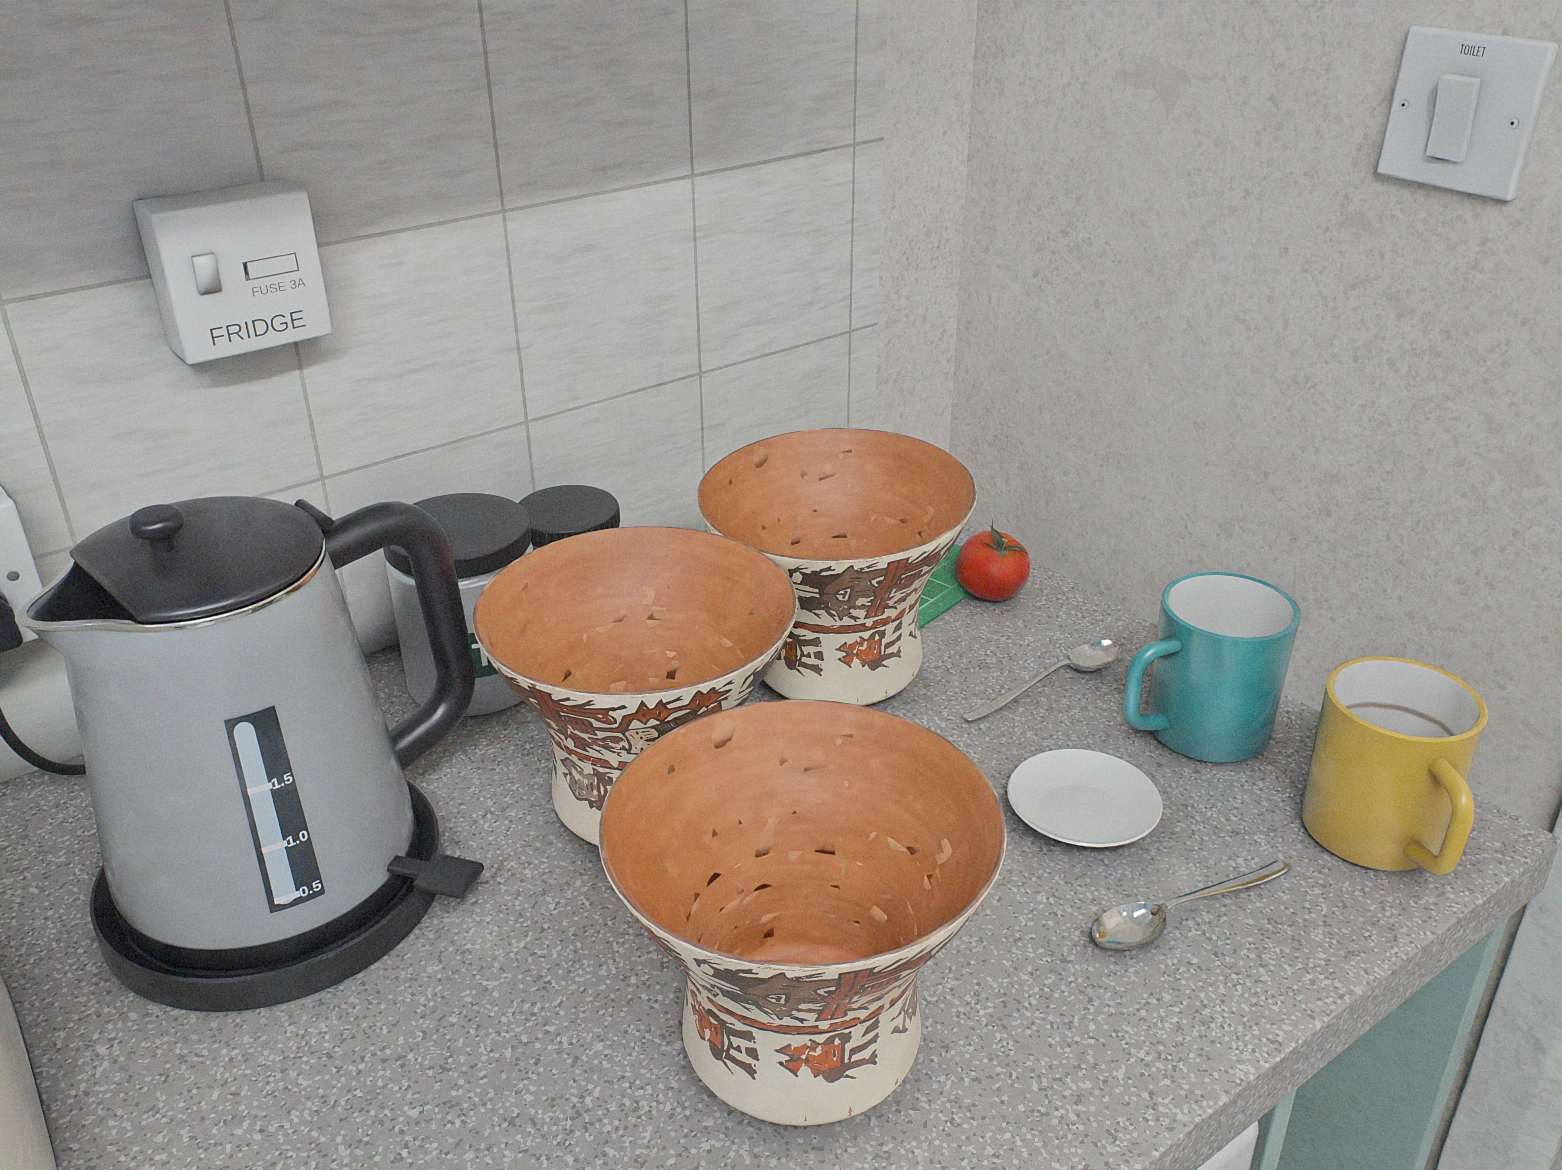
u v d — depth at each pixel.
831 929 0.711
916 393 1.241
